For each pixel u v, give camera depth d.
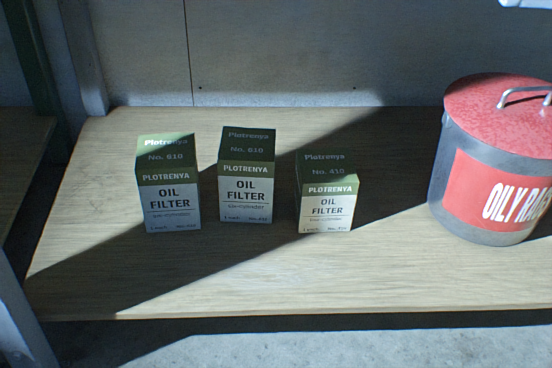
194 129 1.271
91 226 1.020
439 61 1.327
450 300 0.918
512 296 0.930
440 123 1.327
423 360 1.005
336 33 1.259
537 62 1.344
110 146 1.209
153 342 1.013
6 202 1.061
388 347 1.023
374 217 1.065
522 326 1.069
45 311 0.873
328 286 0.930
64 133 1.345
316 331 1.043
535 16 1.255
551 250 1.015
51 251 0.969
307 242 1.007
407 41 1.284
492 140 0.850
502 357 1.015
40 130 1.245
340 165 0.976
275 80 1.337
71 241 0.989
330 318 1.067
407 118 1.339
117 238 0.999
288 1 1.198
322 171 0.961
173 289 0.914
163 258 0.965
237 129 1.000
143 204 0.958
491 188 0.912
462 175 0.940
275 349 1.010
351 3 1.210
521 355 1.019
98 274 0.933
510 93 0.890
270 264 0.963
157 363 0.981
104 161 1.168
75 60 1.192
